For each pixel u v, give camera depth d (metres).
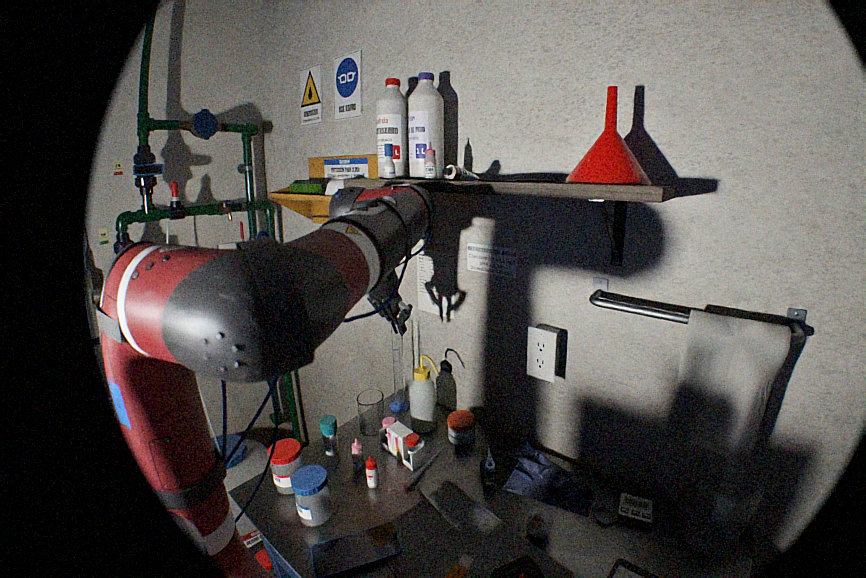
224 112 1.302
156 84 1.074
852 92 0.472
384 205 0.472
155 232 1.145
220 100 1.282
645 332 0.723
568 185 0.558
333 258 0.327
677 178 0.650
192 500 0.309
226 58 1.272
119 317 0.252
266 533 0.605
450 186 0.685
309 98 1.223
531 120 0.790
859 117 0.473
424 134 0.818
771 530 0.619
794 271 0.565
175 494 0.294
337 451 0.845
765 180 0.572
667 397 0.715
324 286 0.297
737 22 0.553
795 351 0.577
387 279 0.744
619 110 0.687
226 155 1.333
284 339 0.255
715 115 0.599
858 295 0.510
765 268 0.590
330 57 1.135
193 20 1.135
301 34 1.211
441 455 0.860
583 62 0.709
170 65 1.102
